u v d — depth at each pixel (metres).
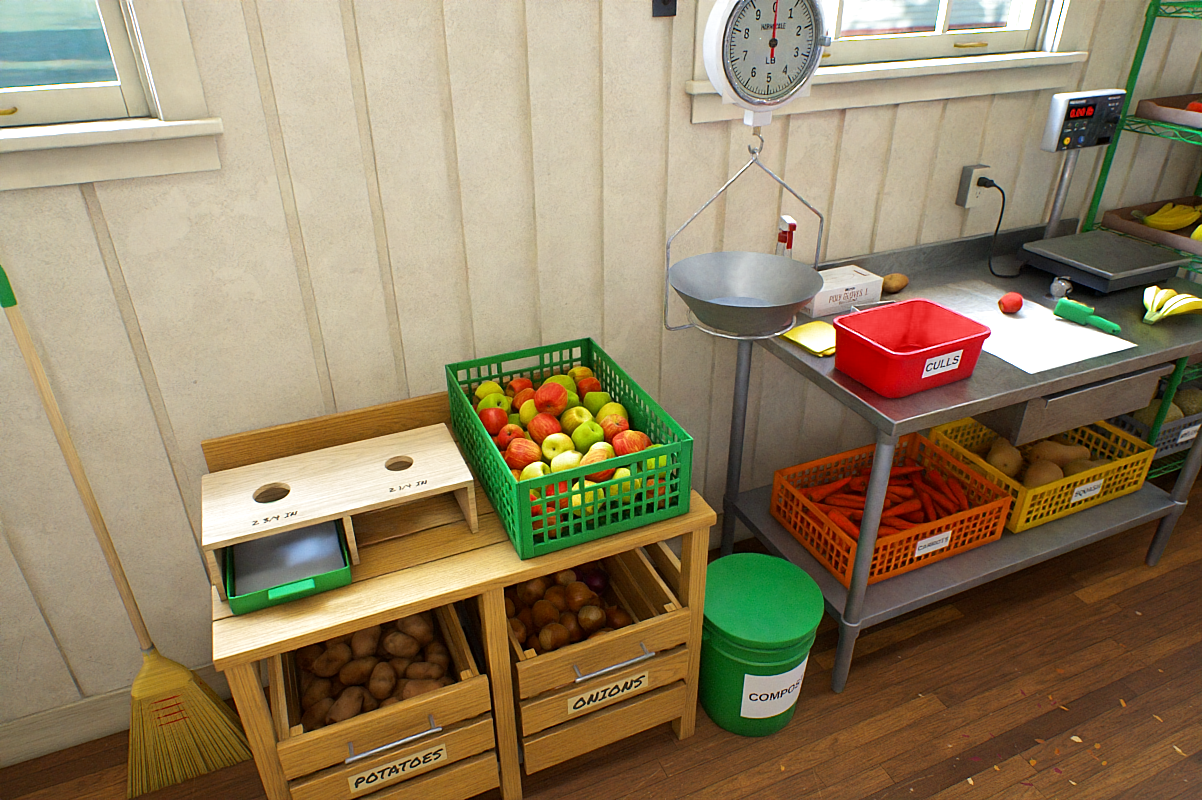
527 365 2.092
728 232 2.155
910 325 1.973
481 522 1.686
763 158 2.093
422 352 1.955
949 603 2.461
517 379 1.973
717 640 1.931
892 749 2.016
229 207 1.637
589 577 2.184
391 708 1.578
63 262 1.563
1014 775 1.949
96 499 1.813
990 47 2.276
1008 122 2.376
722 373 2.374
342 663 1.896
